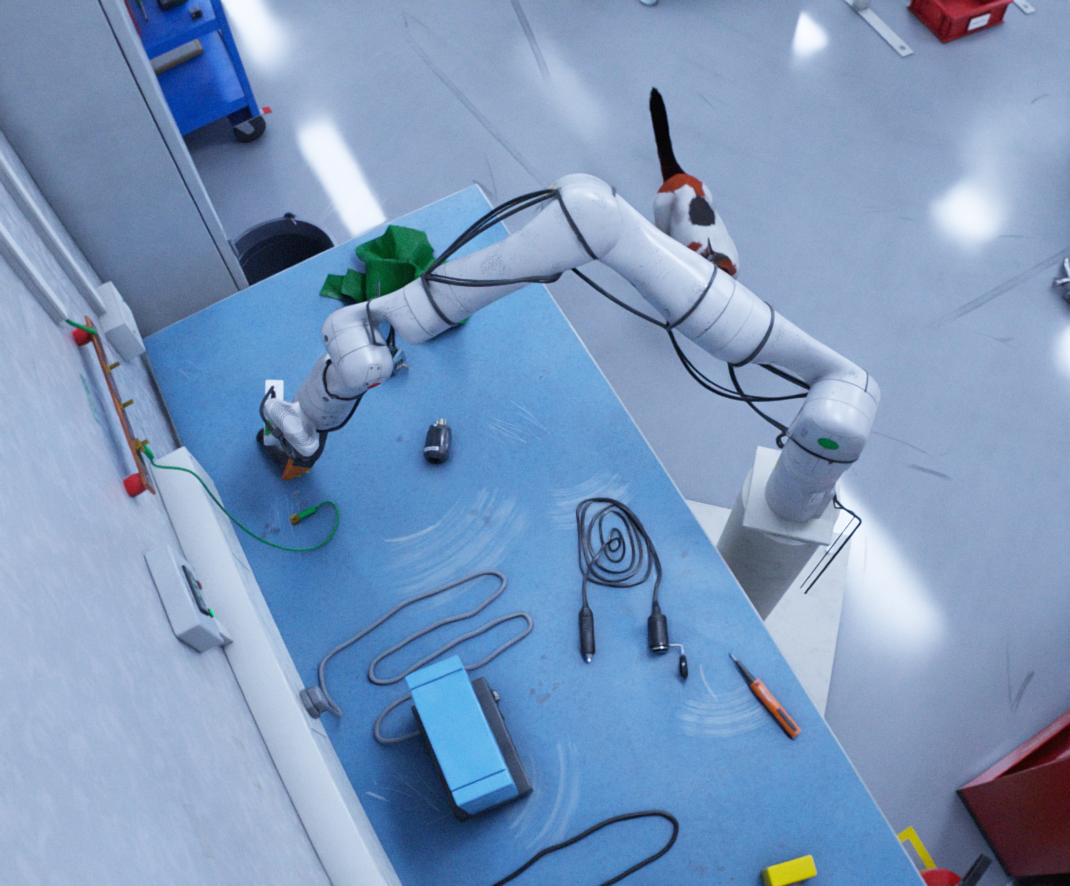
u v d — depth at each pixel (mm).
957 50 2943
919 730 2111
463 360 1593
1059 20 3023
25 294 994
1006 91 2871
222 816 807
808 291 2571
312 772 1109
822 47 2940
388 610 1432
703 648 1399
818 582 2244
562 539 1470
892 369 2474
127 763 653
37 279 1014
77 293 1301
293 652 1409
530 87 2880
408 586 1446
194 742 846
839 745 1339
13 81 1150
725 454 2390
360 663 1401
